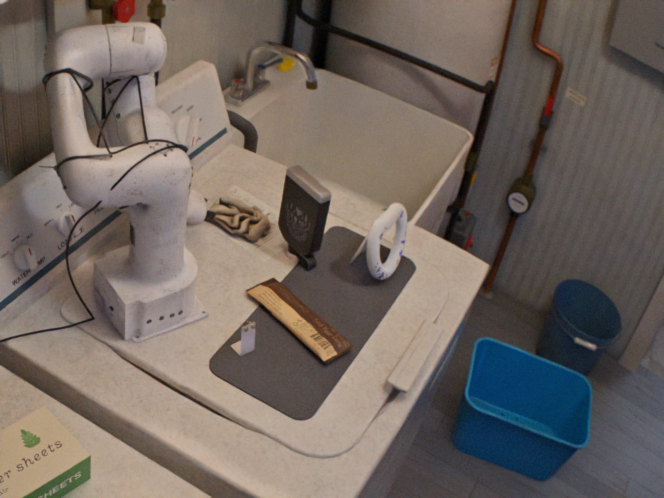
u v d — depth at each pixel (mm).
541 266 2440
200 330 1195
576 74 1929
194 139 1406
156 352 1165
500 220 2456
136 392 1122
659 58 1601
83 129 1022
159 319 1166
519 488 2066
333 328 1195
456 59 1757
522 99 2124
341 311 1220
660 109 1775
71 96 1020
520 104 2140
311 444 1052
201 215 1275
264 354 1158
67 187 1023
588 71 1891
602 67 1846
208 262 1298
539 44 1912
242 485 1017
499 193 2396
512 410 2246
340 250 1319
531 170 2198
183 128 1399
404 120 1851
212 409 1123
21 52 1214
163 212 1056
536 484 2071
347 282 1265
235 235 1346
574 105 2000
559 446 1921
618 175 2022
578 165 2115
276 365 1144
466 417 2049
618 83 1836
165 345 1174
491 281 2560
